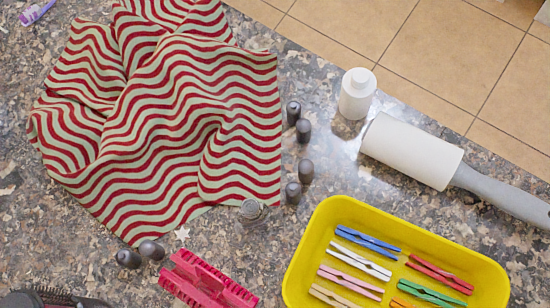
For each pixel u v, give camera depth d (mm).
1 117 672
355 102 599
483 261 558
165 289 582
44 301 429
